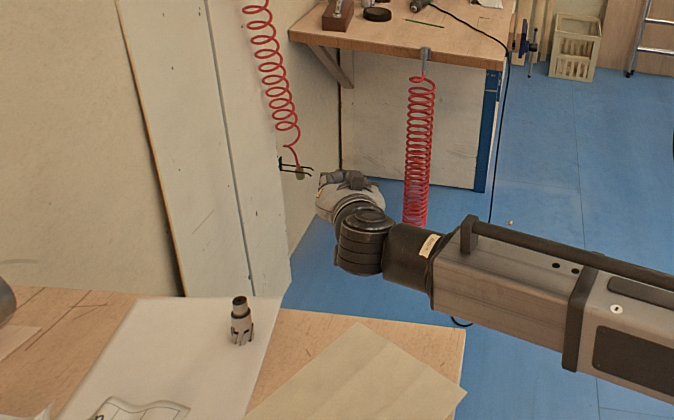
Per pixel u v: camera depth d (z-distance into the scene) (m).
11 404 0.816
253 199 1.847
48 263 1.120
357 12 2.251
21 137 1.022
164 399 0.826
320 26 2.080
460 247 0.640
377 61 2.590
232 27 1.615
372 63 2.596
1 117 0.984
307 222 2.510
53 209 1.107
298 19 2.106
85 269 1.211
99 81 1.168
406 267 0.653
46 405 0.814
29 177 1.048
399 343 0.943
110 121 1.212
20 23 0.994
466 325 2.159
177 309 0.953
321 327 0.953
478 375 1.994
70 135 1.117
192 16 1.427
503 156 3.210
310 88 2.317
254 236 1.884
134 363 0.868
